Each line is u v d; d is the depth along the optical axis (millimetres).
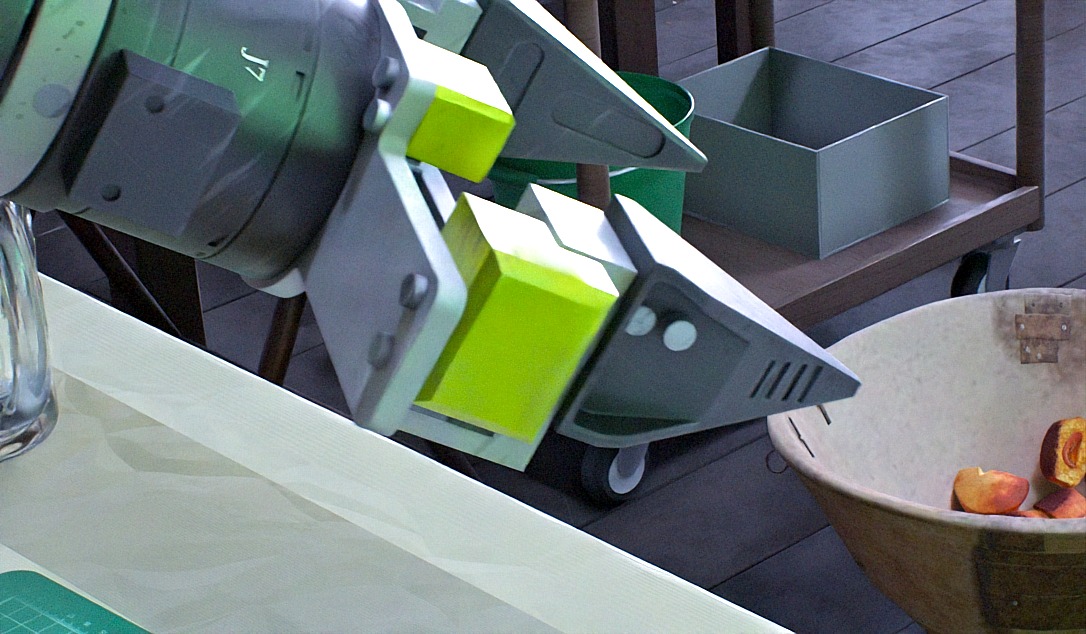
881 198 2870
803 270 2814
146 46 452
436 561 1087
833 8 3937
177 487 1158
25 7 445
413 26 547
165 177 452
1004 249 2934
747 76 3066
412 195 451
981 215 2862
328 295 461
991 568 2160
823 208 2813
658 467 2719
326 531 1115
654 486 2684
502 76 549
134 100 444
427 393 431
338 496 1141
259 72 463
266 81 463
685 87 3005
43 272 3276
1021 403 2488
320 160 469
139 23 452
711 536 2589
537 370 433
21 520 1143
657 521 2623
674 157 566
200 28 458
